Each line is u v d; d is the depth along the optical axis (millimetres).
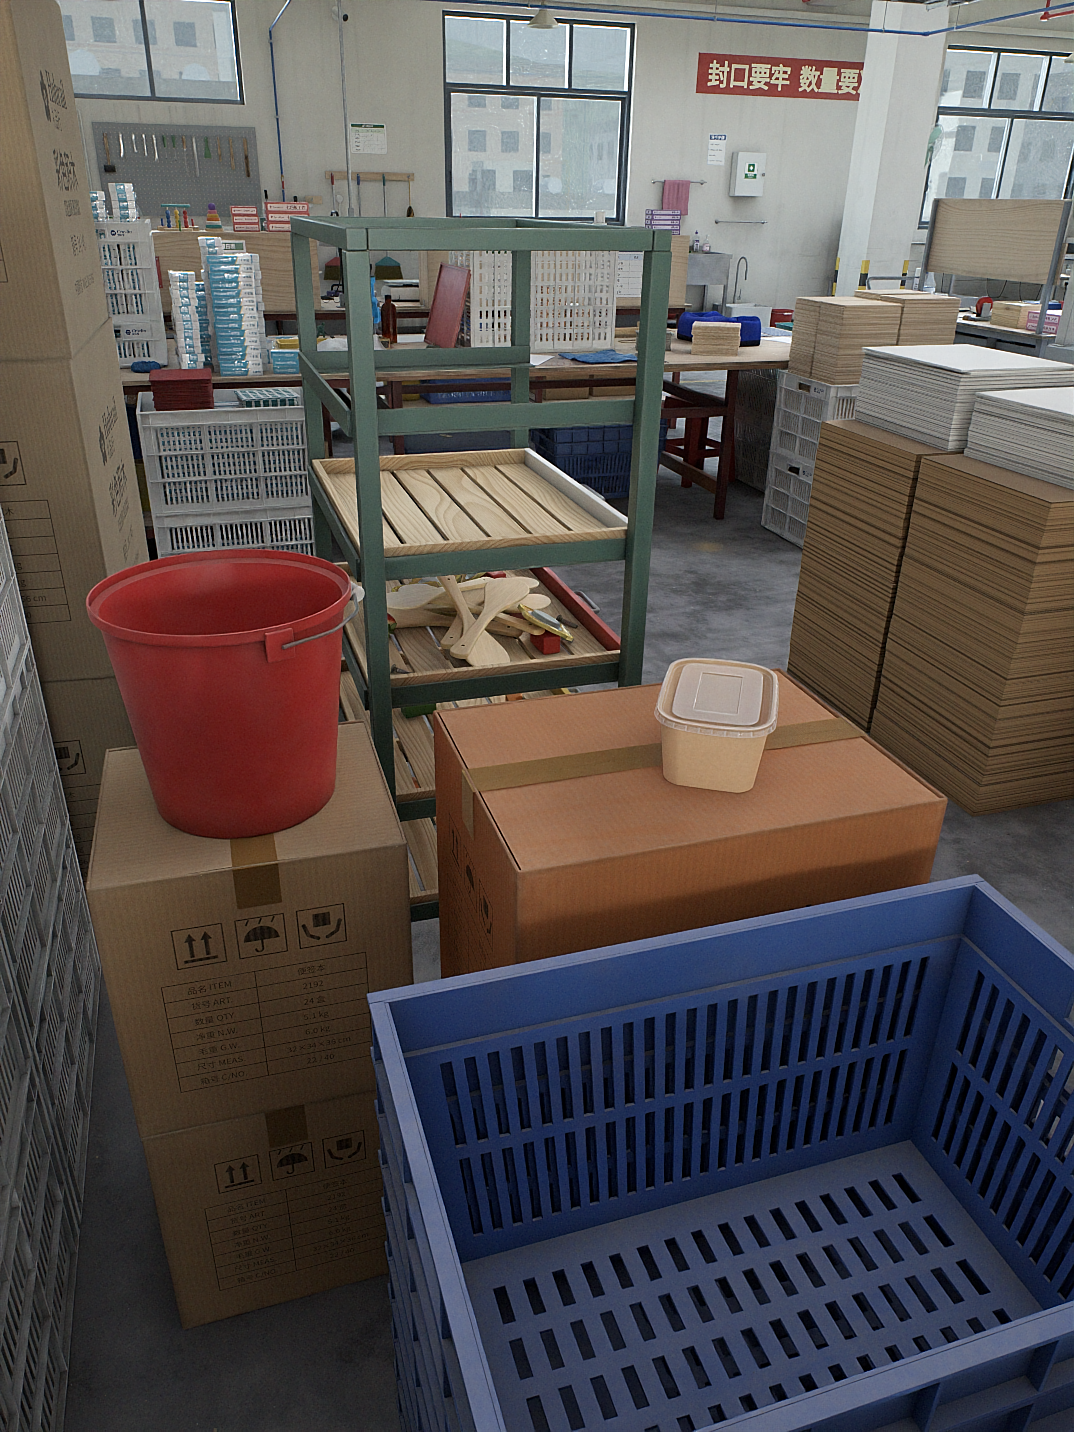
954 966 1023
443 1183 917
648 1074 970
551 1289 932
